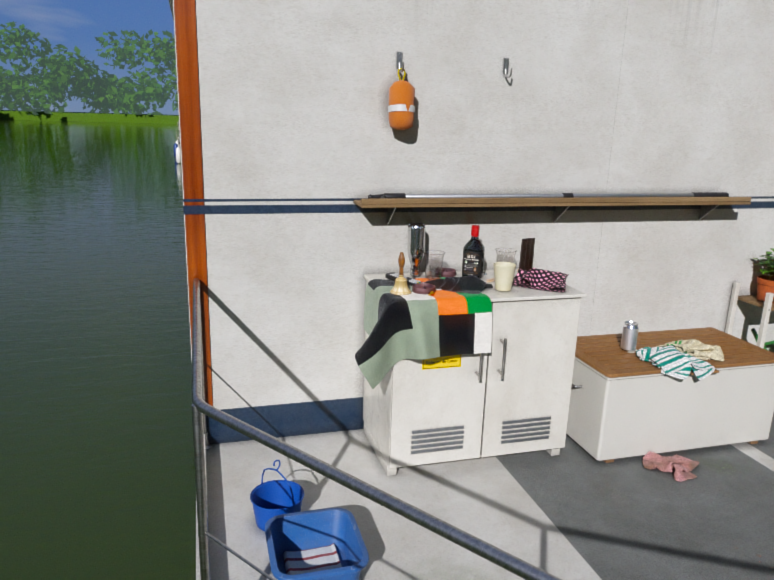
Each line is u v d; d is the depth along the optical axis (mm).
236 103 2514
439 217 2861
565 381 2709
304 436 2942
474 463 2756
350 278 2823
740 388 2873
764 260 3413
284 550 2148
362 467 2698
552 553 2198
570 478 2662
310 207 2695
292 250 2723
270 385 2852
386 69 2634
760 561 2189
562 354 2670
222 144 2539
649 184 3105
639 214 3134
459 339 2476
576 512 2432
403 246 2851
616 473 2710
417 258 2763
